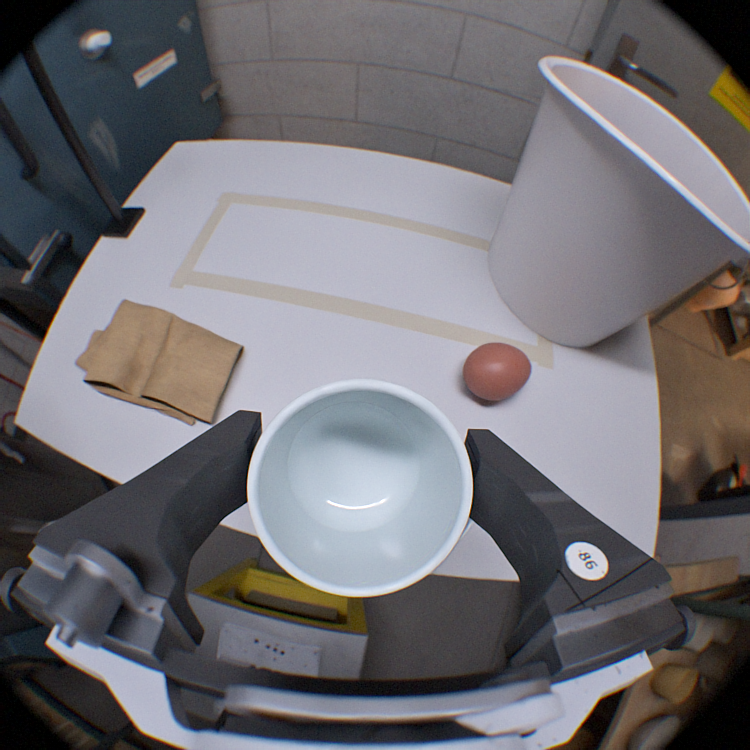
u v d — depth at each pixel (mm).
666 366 1318
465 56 571
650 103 219
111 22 259
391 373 358
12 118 208
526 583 81
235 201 437
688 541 676
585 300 290
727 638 277
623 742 270
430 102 728
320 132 892
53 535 52
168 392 301
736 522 511
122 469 302
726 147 370
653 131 244
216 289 382
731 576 397
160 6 327
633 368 383
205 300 377
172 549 70
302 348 362
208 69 603
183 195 442
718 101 284
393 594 954
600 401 362
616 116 260
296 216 429
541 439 342
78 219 454
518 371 308
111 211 378
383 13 499
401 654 877
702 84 276
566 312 322
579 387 367
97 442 308
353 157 483
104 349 313
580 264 260
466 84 648
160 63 445
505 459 106
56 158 339
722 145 373
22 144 232
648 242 191
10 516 415
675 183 133
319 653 496
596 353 385
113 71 347
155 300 374
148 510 69
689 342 1390
